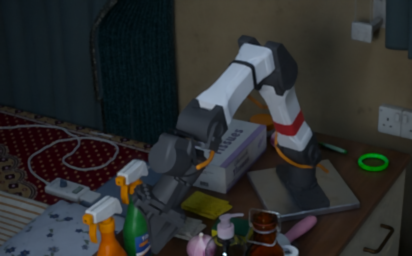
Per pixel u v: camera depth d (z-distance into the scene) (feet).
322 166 6.740
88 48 10.318
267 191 6.829
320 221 6.537
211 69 9.768
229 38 9.466
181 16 9.666
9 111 10.769
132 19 9.494
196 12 9.540
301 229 6.260
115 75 9.953
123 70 9.841
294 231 6.236
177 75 10.053
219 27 9.470
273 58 5.744
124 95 10.055
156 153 5.185
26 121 10.518
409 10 7.469
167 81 9.633
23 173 9.462
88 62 10.401
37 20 10.477
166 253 6.261
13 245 7.611
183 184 5.359
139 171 5.921
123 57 9.769
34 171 9.489
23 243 7.607
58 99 10.729
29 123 10.470
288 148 6.574
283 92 5.984
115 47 9.816
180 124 5.392
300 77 9.216
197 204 6.721
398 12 7.651
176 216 5.385
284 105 6.112
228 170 6.872
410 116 8.624
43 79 10.838
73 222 7.887
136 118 10.133
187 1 9.538
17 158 9.749
